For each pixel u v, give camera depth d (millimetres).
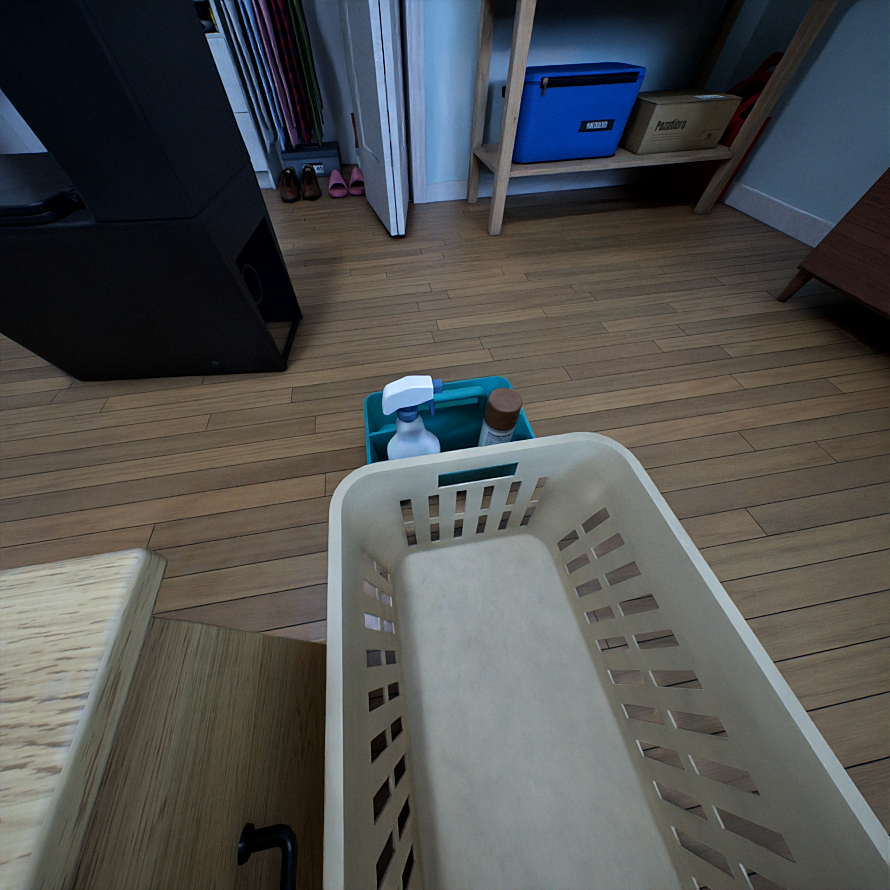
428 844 381
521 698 459
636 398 802
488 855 375
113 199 520
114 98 431
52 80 415
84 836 109
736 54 1388
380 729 332
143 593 145
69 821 105
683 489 652
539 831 385
